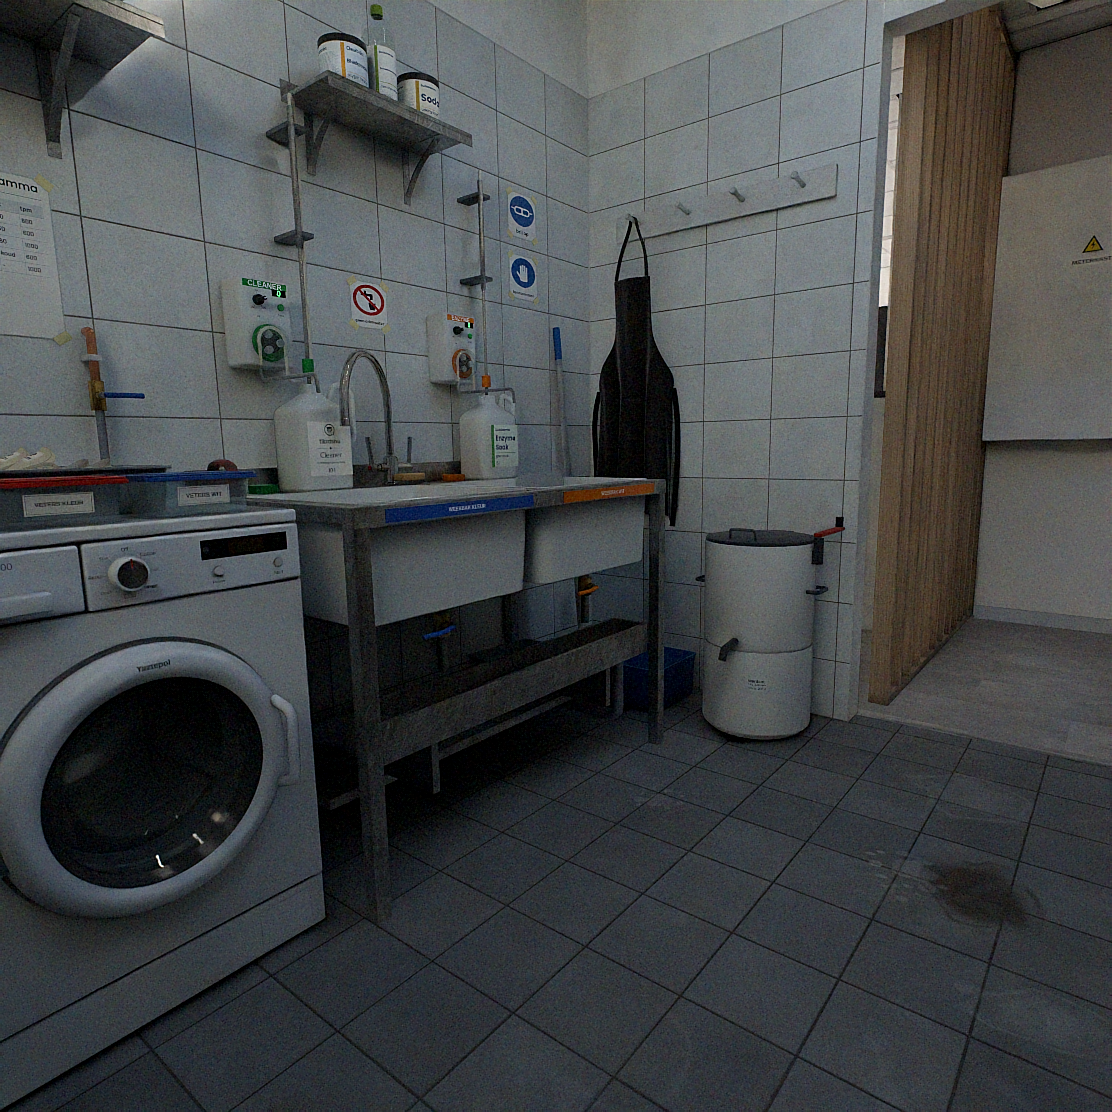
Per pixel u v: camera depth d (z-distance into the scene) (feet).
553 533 5.853
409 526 4.664
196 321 5.422
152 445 5.256
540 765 6.884
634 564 9.290
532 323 8.365
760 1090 3.394
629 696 8.293
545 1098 3.370
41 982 3.372
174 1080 3.499
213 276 5.490
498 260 7.846
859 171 7.020
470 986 4.085
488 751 7.219
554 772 6.732
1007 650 10.376
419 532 4.737
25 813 3.128
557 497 5.660
